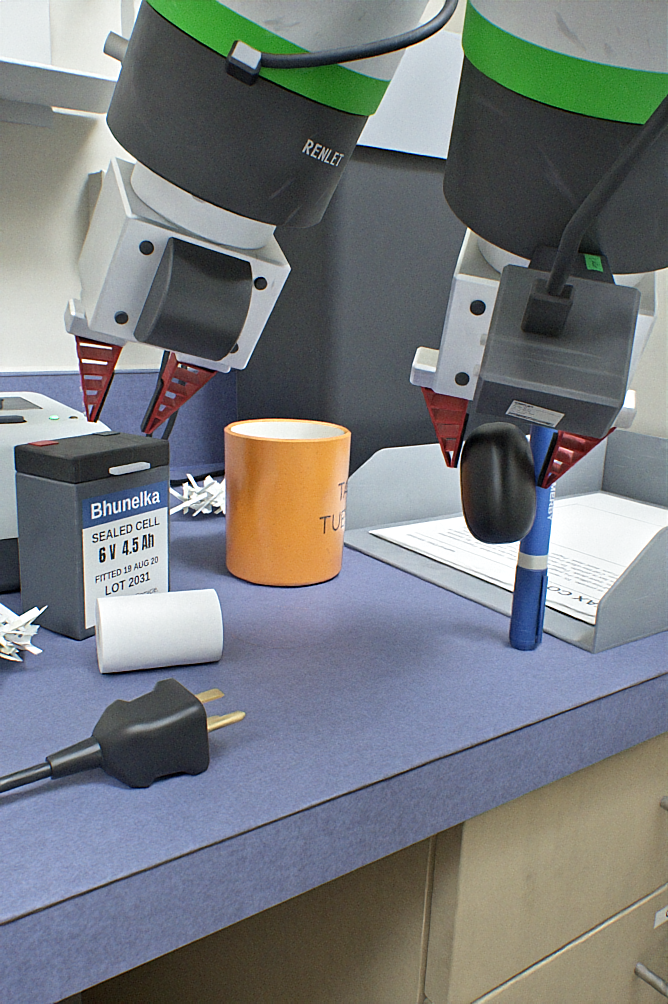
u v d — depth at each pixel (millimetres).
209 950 673
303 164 342
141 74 330
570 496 823
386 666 443
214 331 373
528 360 252
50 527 450
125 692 403
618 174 211
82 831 301
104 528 456
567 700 414
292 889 327
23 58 729
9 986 265
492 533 404
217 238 367
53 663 430
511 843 440
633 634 486
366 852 347
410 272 700
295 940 559
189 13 309
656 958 567
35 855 287
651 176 266
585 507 770
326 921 525
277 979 586
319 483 536
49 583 459
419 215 691
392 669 439
